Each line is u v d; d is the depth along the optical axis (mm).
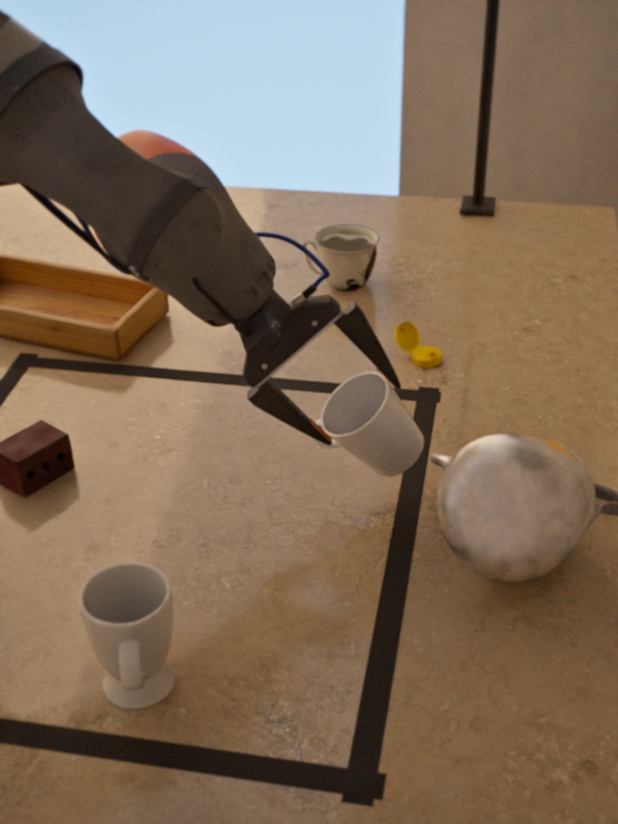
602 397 1403
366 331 1126
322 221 1865
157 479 1276
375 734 965
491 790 915
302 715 984
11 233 1846
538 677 1017
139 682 920
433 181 3392
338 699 999
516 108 3218
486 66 1747
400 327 1492
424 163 3364
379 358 1142
